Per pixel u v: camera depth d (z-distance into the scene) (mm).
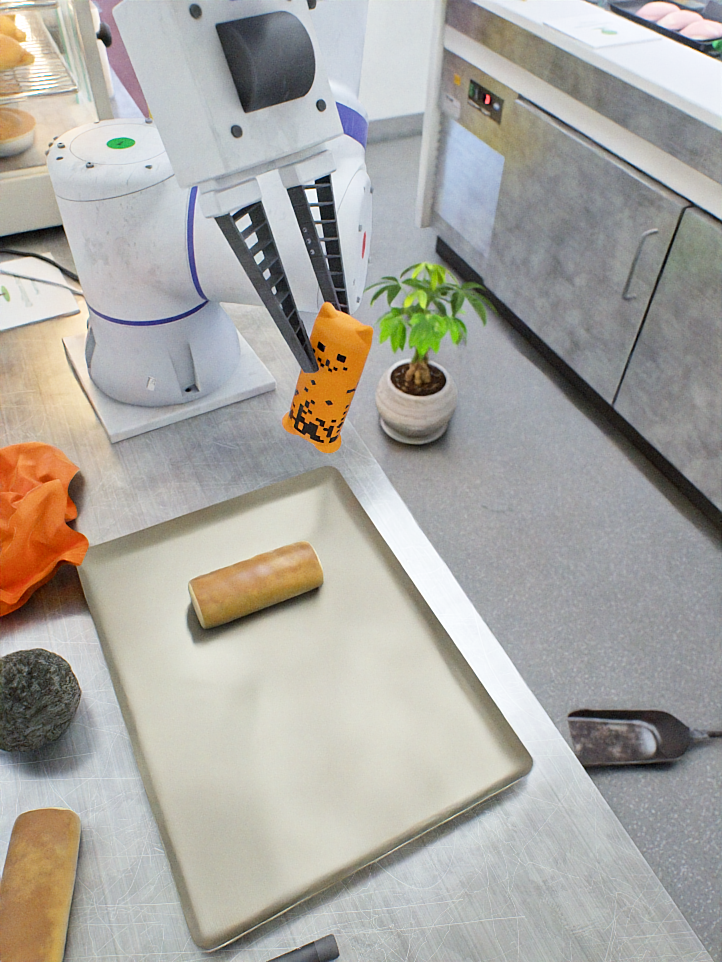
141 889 565
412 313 1937
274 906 557
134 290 820
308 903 561
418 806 611
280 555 737
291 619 731
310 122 388
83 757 633
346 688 682
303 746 643
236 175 381
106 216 756
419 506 2035
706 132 1606
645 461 2182
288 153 383
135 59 366
